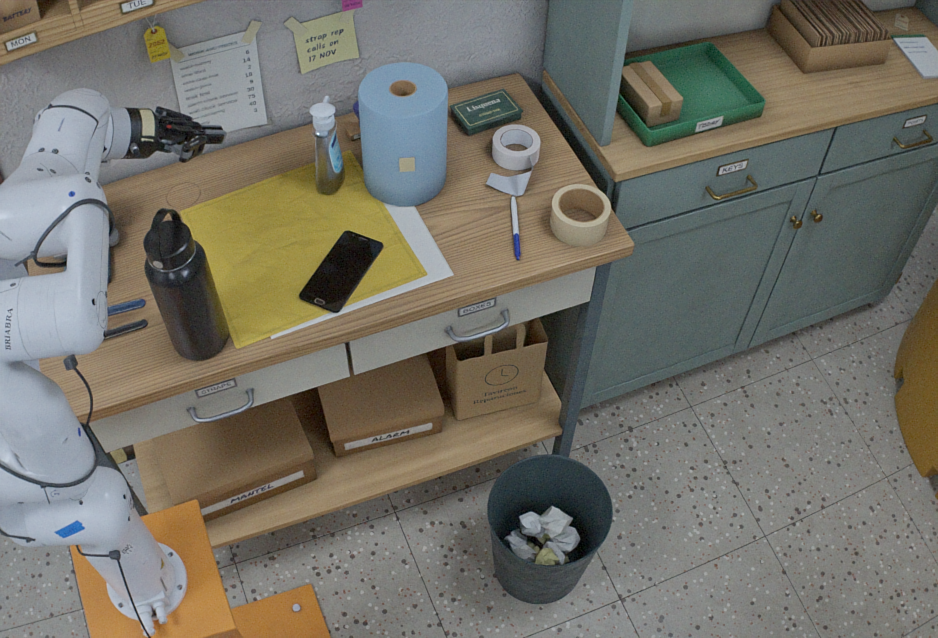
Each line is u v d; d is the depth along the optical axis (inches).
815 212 78.91
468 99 68.53
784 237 80.66
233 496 73.88
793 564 85.08
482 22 65.84
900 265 95.44
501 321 63.37
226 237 60.38
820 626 81.32
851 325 101.62
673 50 70.59
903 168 79.87
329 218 61.41
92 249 35.28
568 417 79.08
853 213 82.66
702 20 72.55
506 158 63.60
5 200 35.11
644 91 66.18
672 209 70.73
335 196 62.56
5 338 33.72
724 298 85.50
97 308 34.95
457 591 83.49
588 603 82.98
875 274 94.98
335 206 62.04
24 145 57.93
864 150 74.53
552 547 79.51
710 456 91.89
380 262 59.34
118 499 41.87
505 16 66.15
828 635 80.76
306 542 85.84
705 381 96.98
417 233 60.83
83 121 41.49
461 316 61.02
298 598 82.10
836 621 81.55
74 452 37.85
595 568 84.98
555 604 82.90
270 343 55.70
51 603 80.71
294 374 59.10
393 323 57.52
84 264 34.63
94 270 35.17
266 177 63.60
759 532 87.08
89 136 41.61
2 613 79.63
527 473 79.69
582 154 69.33
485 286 58.47
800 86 71.13
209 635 49.84
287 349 55.53
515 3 65.49
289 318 56.73
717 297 84.81
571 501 82.35
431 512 88.01
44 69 54.11
